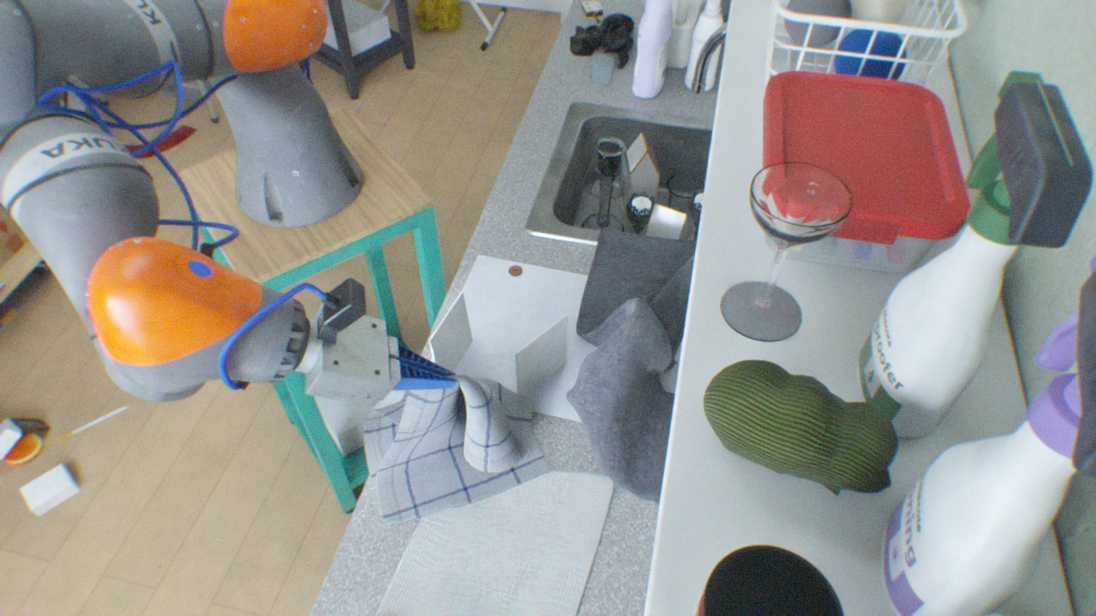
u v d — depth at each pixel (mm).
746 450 459
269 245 1354
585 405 1024
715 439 502
